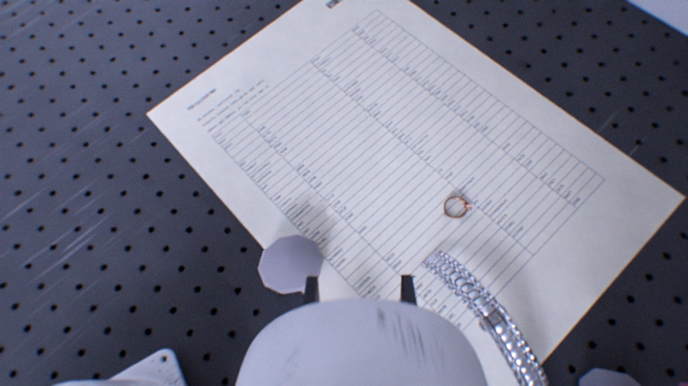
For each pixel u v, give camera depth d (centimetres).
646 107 40.9
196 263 37.8
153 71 46.5
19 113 45.5
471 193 38.6
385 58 45.1
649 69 42.5
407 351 11.1
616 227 36.6
